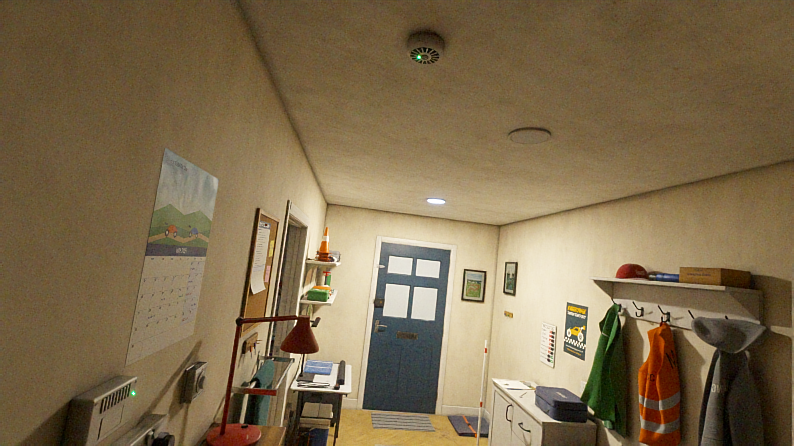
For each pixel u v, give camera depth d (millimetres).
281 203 1891
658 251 2305
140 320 715
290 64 1302
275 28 1101
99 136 545
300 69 1330
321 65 1285
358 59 1220
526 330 3836
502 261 4662
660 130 1496
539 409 2804
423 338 4632
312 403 3661
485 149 1962
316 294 3166
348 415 4259
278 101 1571
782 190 1669
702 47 973
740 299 1679
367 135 1951
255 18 1064
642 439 2066
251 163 1300
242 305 1404
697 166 1859
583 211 3120
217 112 956
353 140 2059
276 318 1192
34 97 432
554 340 3287
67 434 546
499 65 1162
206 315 1055
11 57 399
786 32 887
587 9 885
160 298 781
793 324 1387
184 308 903
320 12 1005
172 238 800
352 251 4622
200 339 1032
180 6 719
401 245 4706
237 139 1129
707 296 1937
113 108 567
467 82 1289
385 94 1452
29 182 439
